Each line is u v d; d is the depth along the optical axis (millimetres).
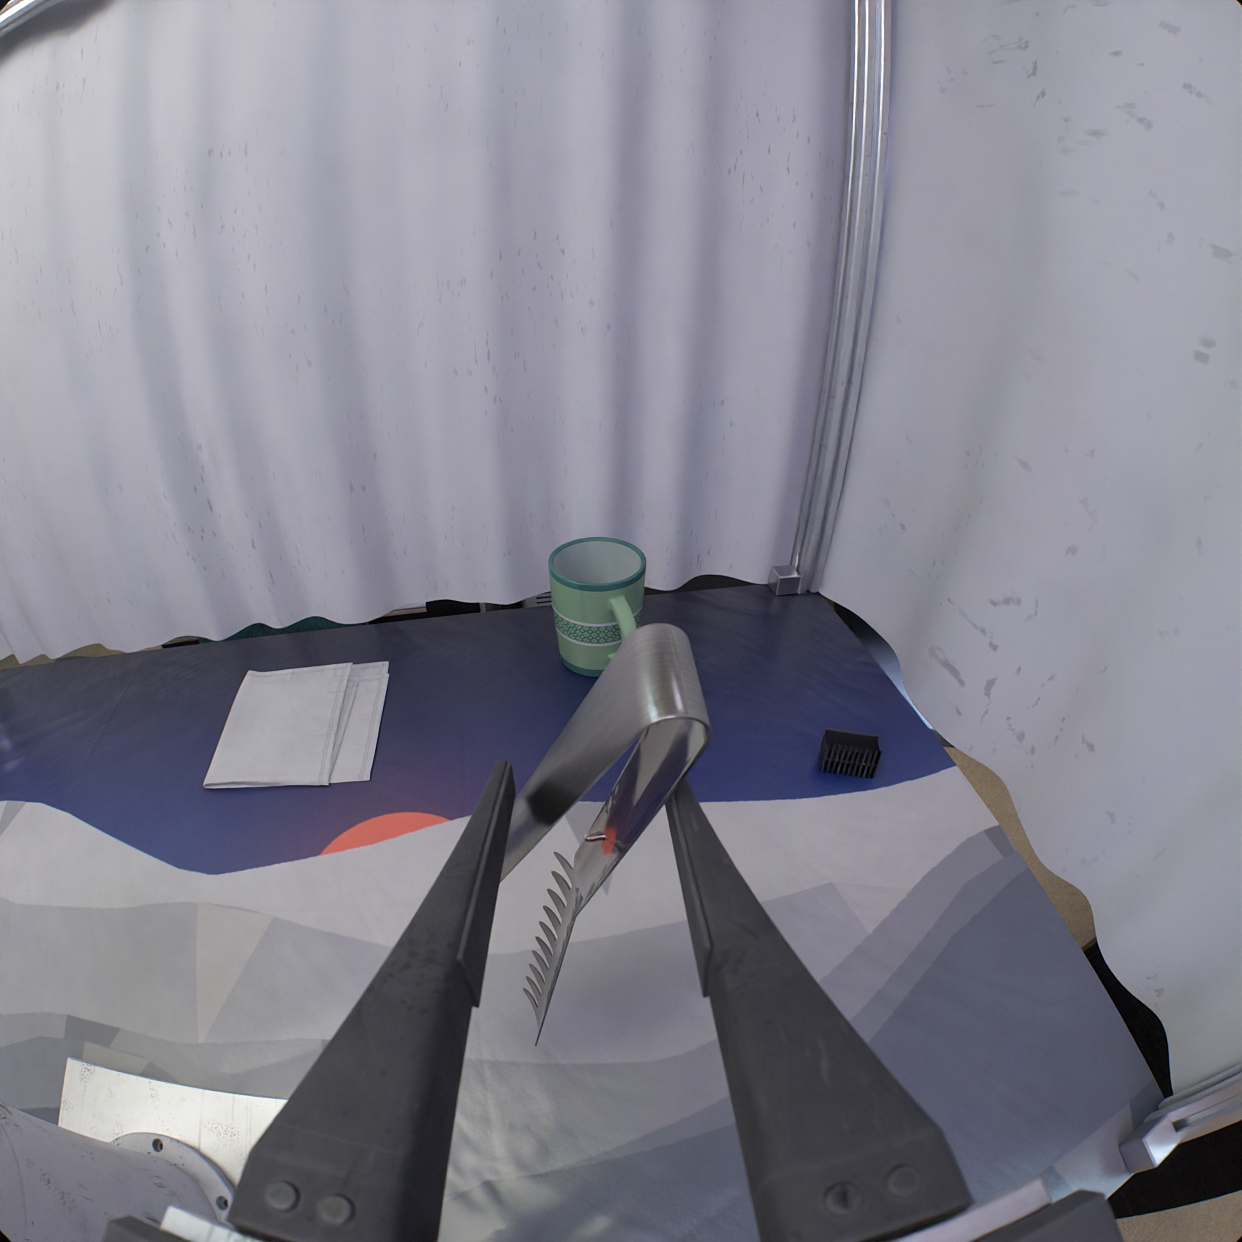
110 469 440
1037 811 373
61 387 364
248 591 579
